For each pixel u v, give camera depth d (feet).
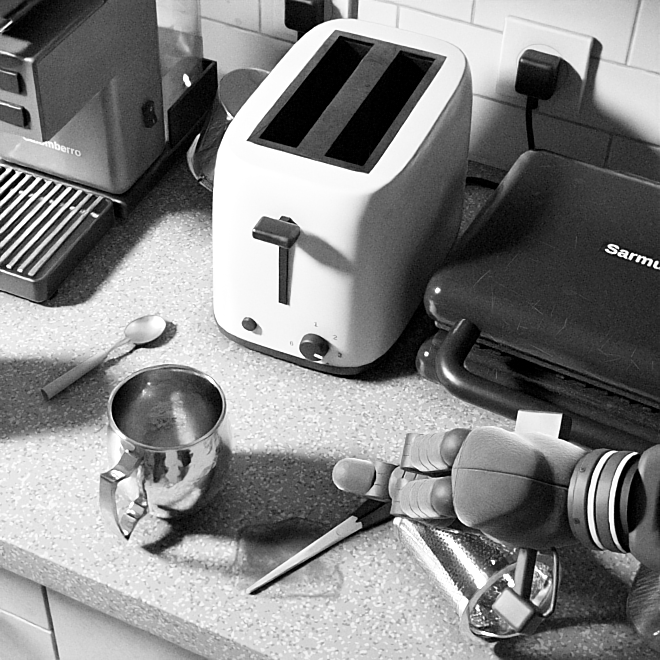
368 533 3.373
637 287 3.473
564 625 3.192
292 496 3.453
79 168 4.120
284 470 3.514
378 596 3.238
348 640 3.147
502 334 3.432
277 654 3.115
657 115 4.105
